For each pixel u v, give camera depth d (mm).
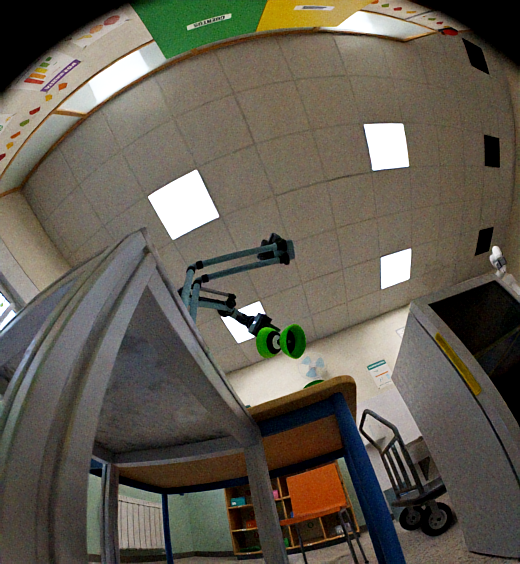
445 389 523
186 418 409
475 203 2203
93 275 108
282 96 1246
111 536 328
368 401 2770
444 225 2498
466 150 1569
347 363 3251
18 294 1124
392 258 2819
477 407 387
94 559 846
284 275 2755
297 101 1298
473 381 405
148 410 368
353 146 1693
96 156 1206
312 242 2495
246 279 2689
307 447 819
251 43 730
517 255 2596
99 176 1370
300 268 2725
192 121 1294
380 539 292
